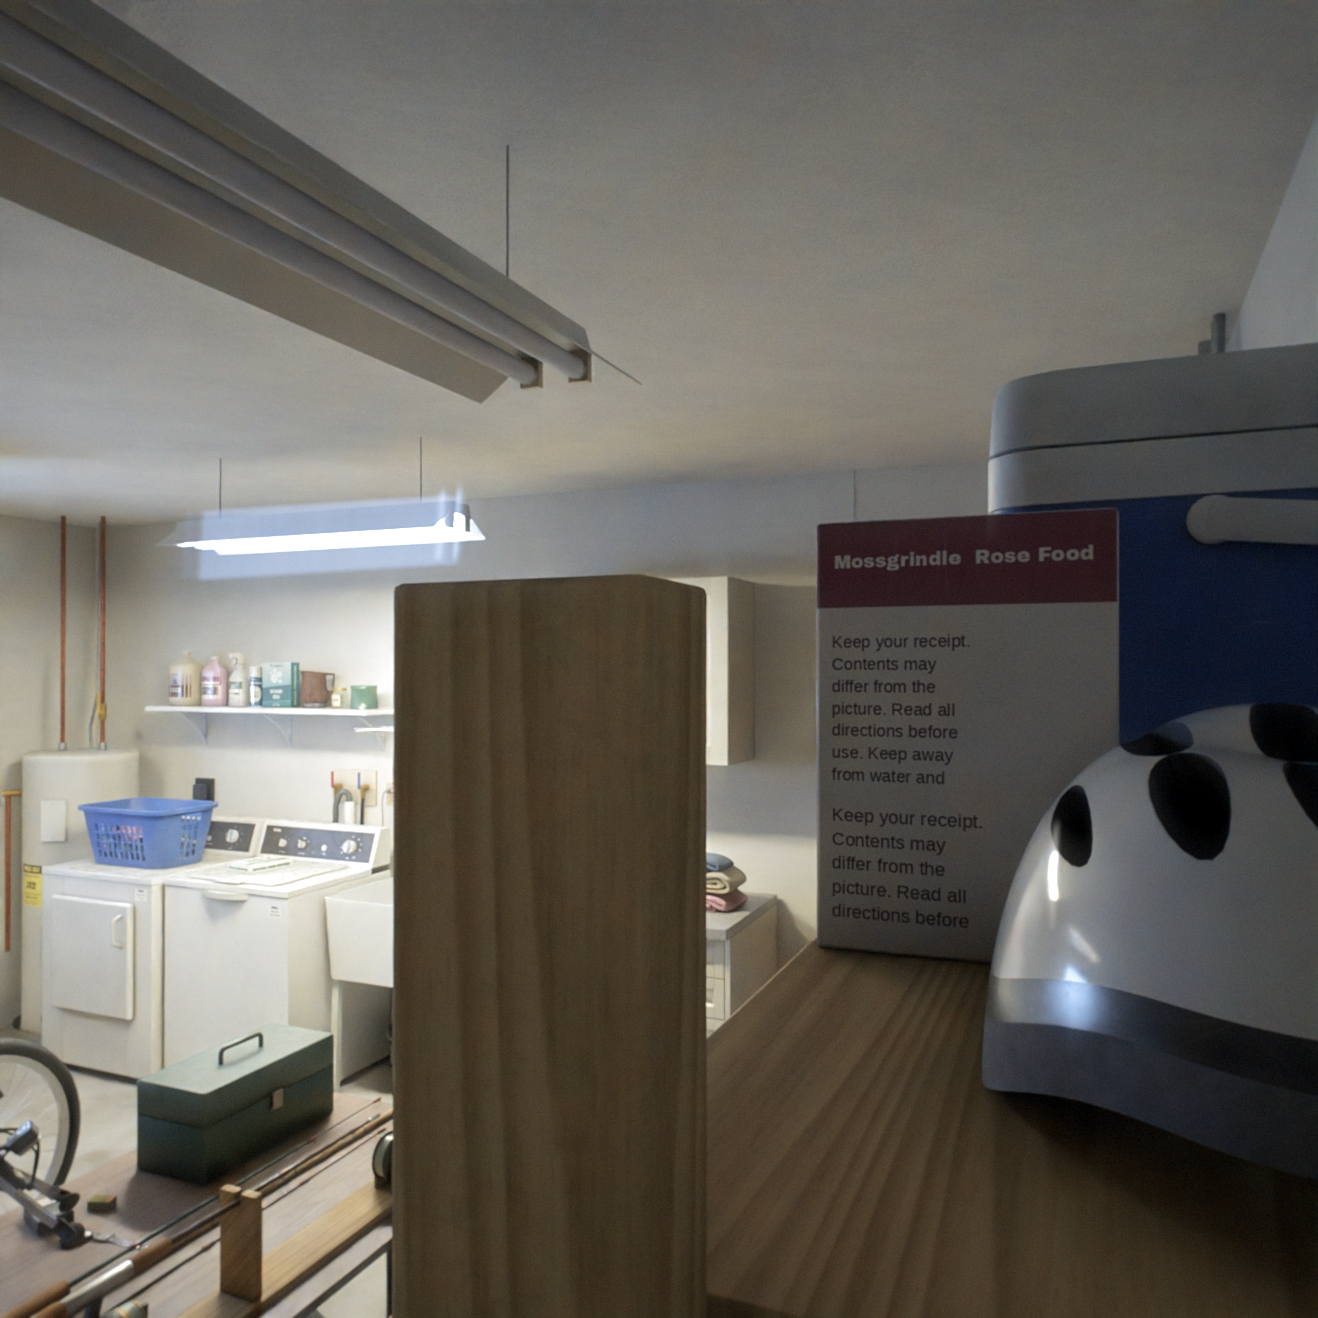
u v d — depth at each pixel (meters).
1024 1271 0.259
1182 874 0.290
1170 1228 0.279
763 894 4.171
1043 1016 0.321
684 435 3.479
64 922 4.613
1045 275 2.069
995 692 0.526
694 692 0.238
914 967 0.524
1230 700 0.604
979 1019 0.446
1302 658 0.589
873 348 2.539
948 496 3.932
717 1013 3.658
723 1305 0.246
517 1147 0.223
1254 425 0.597
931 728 0.538
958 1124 0.343
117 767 5.181
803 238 1.893
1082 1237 0.274
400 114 1.472
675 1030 0.227
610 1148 0.215
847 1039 0.422
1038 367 2.696
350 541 3.771
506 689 0.225
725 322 2.350
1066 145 1.558
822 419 3.256
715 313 2.291
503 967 0.225
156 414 3.199
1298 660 0.590
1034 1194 0.297
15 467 4.036
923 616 0.540
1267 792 0.296
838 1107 0.356
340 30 1.279
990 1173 0.309
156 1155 2.201
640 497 4.438
